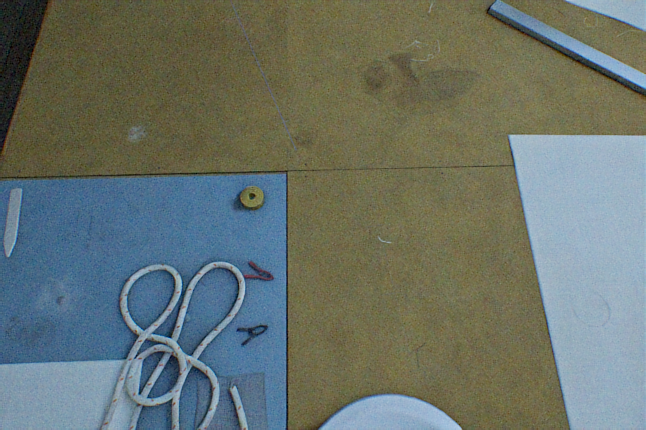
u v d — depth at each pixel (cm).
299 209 89.6
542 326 80.2
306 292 82.5
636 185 92.7
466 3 115.2
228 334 79.1
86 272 83.6
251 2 114.4
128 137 96.5
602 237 87.7
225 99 101.1
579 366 77.3
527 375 76.7
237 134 97.1
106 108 99.7
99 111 99.3
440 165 94.4
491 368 77.1
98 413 73.3
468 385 75.9
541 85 104.0
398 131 97.9
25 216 88.3
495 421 73.5
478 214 89.6
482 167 94.3
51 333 78.8
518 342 79.0
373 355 77.8
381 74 104.8
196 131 97.3
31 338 78.4
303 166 93.9
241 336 78.9
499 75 105.1
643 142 97.3
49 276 83.1
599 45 109.5
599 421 73.7
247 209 89.5
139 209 89.2
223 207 89.6
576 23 112.6
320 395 75.0
